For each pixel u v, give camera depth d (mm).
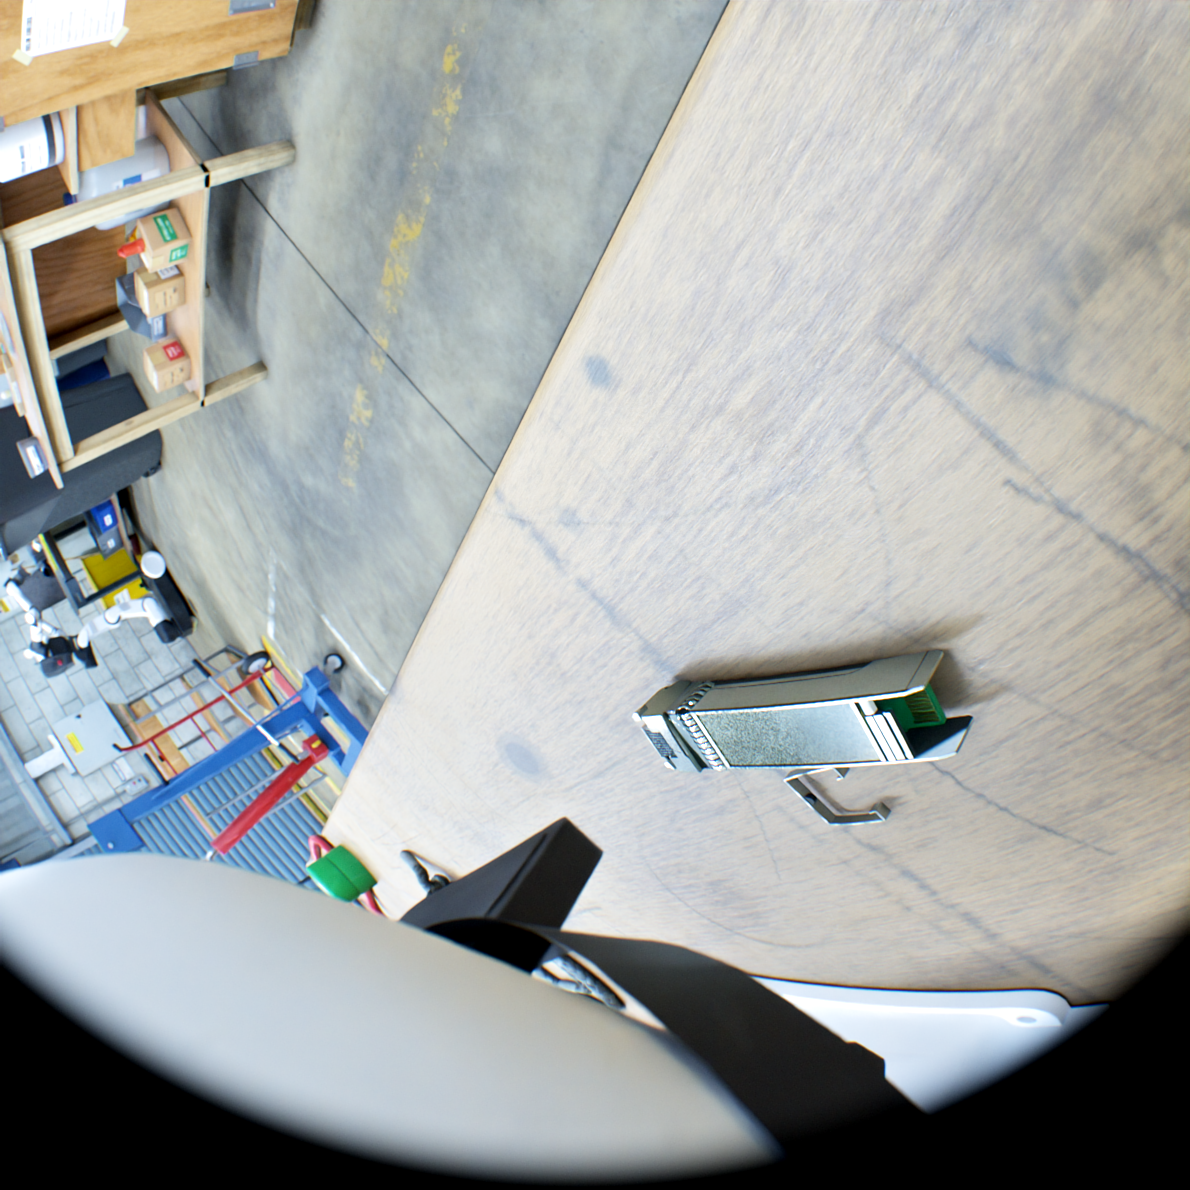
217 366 2727
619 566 124
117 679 5642
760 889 135
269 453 2652
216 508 3477
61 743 4835
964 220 71
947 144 69
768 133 82
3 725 4758
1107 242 61
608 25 1135
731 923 149
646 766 143
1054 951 86
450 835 256
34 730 4895
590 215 1293
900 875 106
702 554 111
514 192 1389
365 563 2420
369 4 1474
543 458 127
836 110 76
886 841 106
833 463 91
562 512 129
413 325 1739
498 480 138
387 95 1531
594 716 148
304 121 1770
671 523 113
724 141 86
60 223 1402
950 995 105
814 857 119
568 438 121
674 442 107
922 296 77
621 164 1215
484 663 170
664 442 108
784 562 101
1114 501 67
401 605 2359
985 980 99
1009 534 77
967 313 74
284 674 3933
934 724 87
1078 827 79
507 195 1403
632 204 99
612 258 103
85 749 4913
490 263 1496
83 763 4814
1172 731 66
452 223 1530
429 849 290
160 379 2093
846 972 128
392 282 1737
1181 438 61
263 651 3928
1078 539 72
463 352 1650
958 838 95
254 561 3354
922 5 66
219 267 2404
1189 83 50
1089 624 73
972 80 65
